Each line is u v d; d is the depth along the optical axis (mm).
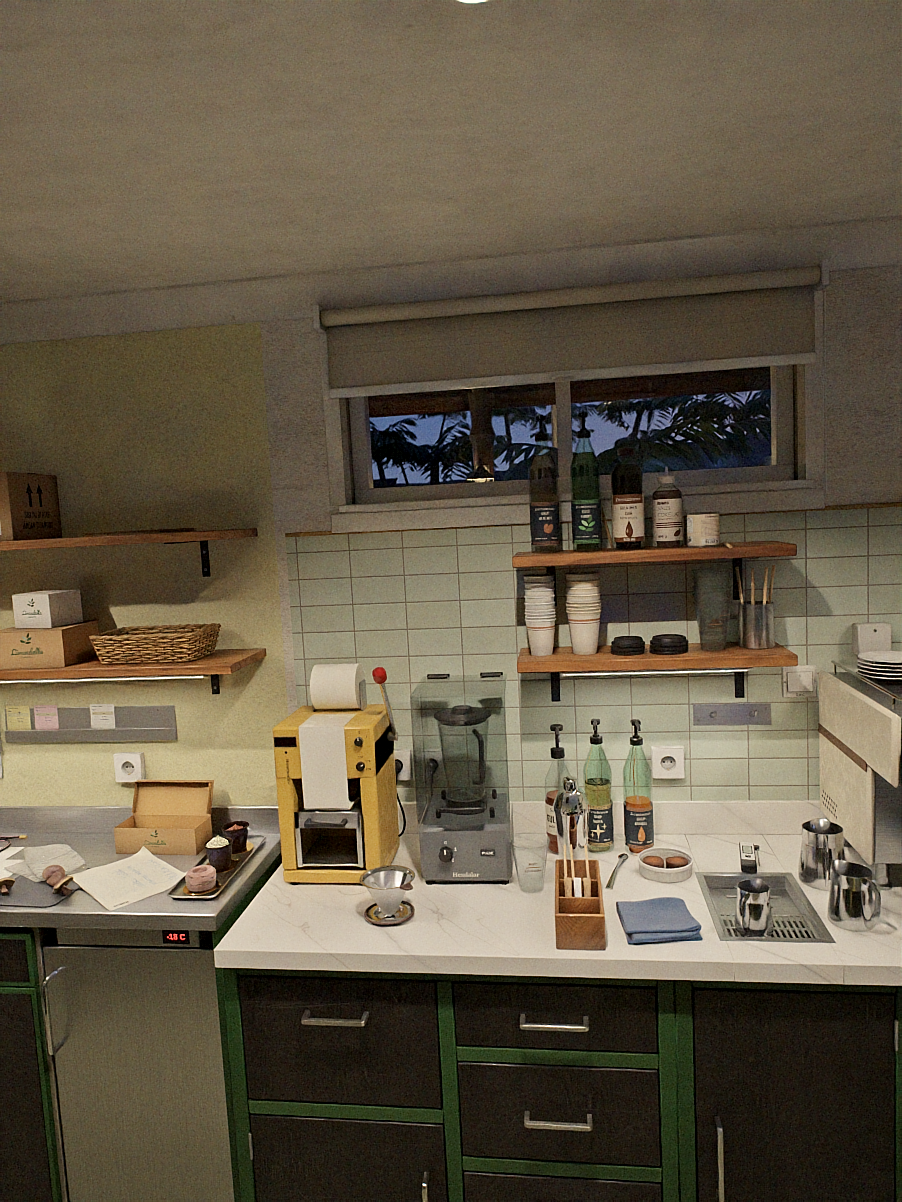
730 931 1734
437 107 1306
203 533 2060
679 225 1919
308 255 1996
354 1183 1789
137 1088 2009
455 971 1674
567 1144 1712
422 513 2229
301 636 2321
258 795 2392
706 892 1881
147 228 1763
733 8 1084
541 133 1415
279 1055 1781
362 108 1297
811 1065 1625
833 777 2026
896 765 1651
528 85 1253
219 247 1906
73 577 2400
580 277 2101
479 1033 1713
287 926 1827
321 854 2069
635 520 2022
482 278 2124
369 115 1320
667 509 2016
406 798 2329
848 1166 1636
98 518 2371
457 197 1680
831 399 2071
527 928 1764
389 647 2290
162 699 2402
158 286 2185
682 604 2170
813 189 1738
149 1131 2017
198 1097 1989
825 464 2089
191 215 1703
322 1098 1778
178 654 2157
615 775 2241
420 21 1077
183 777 2418
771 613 2029
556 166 1554
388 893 1796
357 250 1978
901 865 1970
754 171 1626
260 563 2319
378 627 2288
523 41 1135
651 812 2094
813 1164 1646
